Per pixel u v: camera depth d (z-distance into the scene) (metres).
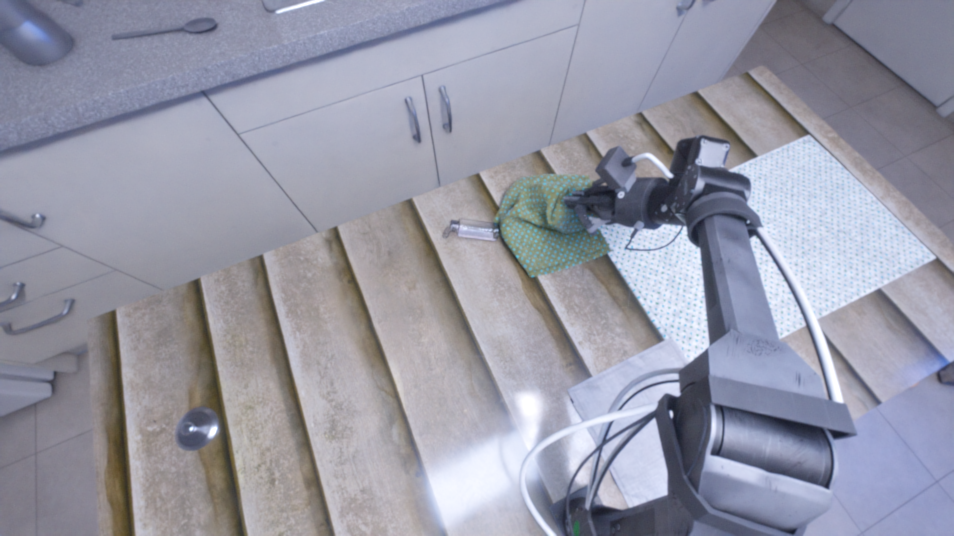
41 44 0.637
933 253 0.754
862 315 0.704
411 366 0.665
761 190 0.807
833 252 0.750
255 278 0.729
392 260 0.745
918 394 1.319
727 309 0.307
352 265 0.740
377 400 0.643
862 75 1.927
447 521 0.575
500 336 0.686
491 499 0.586
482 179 0.821
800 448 0.246
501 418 0.632
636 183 0.532
